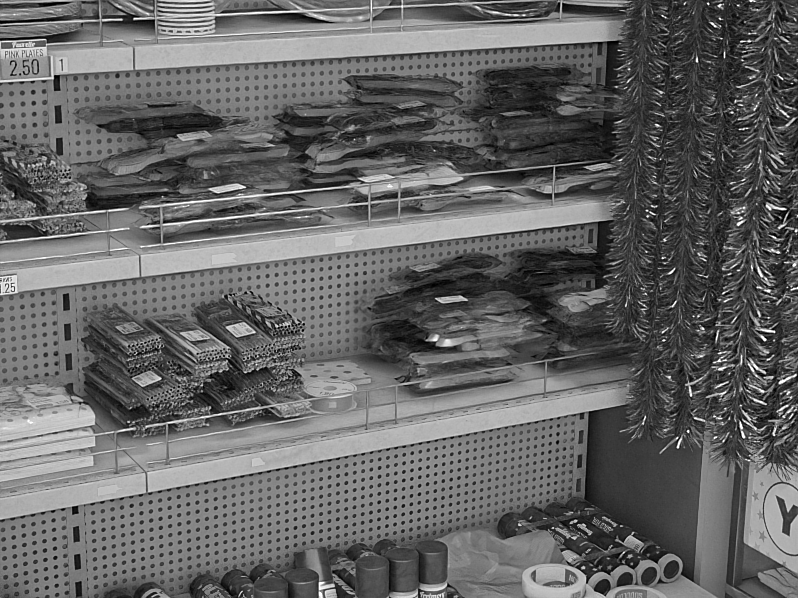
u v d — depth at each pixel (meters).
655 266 2.640
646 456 3.052
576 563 2.877
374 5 2.510
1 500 2.269
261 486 2.872
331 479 2.937
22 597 2.709
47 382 2.634
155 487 2.377
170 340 2.503
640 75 2.530
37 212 2.378
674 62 2.527
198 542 2.841
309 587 2.465
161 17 2.221
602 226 3.086
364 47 2.356
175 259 2.300
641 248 2.613
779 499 2.753
